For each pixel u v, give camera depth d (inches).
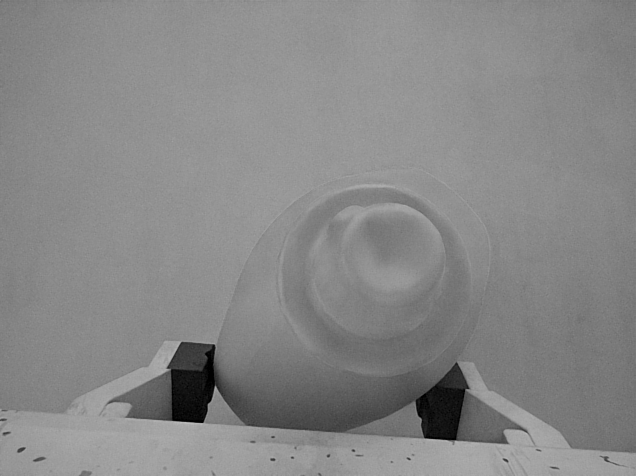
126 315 10.50
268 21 12.10
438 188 5.41
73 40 11.87
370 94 11.74
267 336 4.64
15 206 10.96
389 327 3.61
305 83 11.76
